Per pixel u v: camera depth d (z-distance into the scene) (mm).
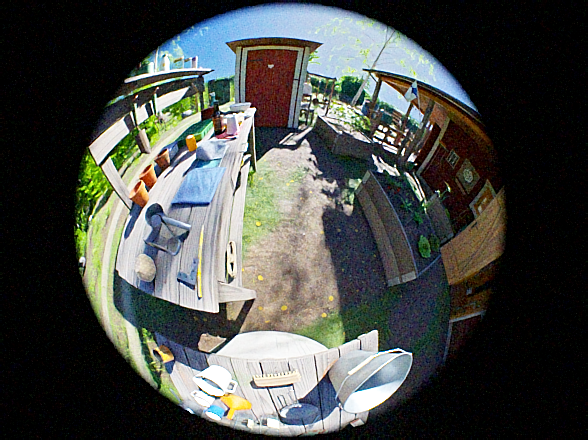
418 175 2581
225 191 371
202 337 602
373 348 307
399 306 859
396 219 957
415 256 788
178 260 237
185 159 447
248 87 1571
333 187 1617
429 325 578
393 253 983
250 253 1079
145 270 156
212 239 281
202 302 201
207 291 217
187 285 212
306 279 1016
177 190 354
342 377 164
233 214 993
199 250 255
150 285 175
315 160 1906
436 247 784
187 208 316
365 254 1176
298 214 1338
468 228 548
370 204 1325
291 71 1362
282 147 2029
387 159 2540
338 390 111
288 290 955
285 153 1924
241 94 1664
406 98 940
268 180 1559
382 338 682
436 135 1416
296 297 929
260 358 334
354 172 1887
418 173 2563
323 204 1446
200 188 350
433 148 1667
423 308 776
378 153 2607
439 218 1439
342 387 114
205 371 147
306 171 1726
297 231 1240
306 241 1194
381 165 2245
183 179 377
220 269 349
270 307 867
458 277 637
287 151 1963
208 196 336
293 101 1988
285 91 1781
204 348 541
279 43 680
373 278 1040
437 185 1911
